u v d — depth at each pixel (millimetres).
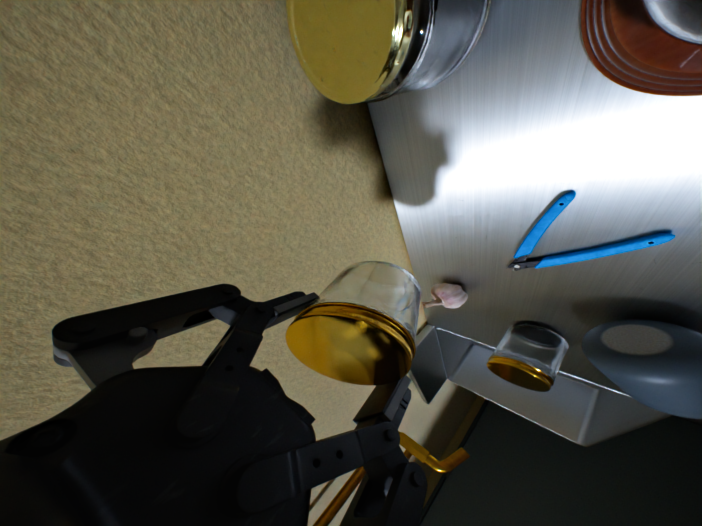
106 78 125
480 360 813
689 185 154
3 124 109
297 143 205
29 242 125
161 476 58
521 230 244
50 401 152
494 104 180
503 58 159
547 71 152
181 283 180
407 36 115
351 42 126
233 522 58
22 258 126
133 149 140
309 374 322
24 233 123
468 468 1381
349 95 149
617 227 194
